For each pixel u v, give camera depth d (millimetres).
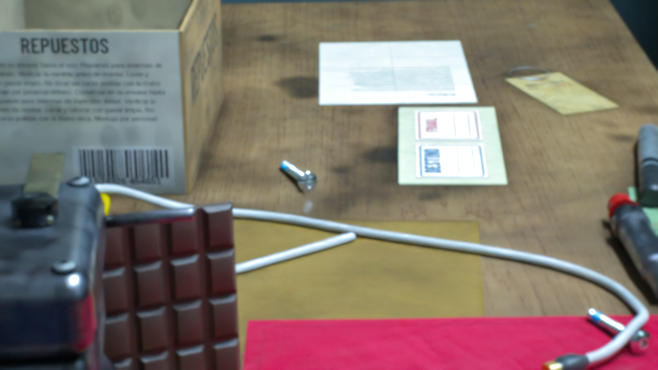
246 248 1054
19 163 1143
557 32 1518
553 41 1491
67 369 605
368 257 1038
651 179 1114
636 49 1463
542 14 1578
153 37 1106
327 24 1555
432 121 1280
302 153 1221
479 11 1592
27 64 1117
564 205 1117
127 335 800
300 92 1360
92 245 629
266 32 1532
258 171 1186
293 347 919
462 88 1363
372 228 1082
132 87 1119
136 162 1139
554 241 1059
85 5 1325
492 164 1190
